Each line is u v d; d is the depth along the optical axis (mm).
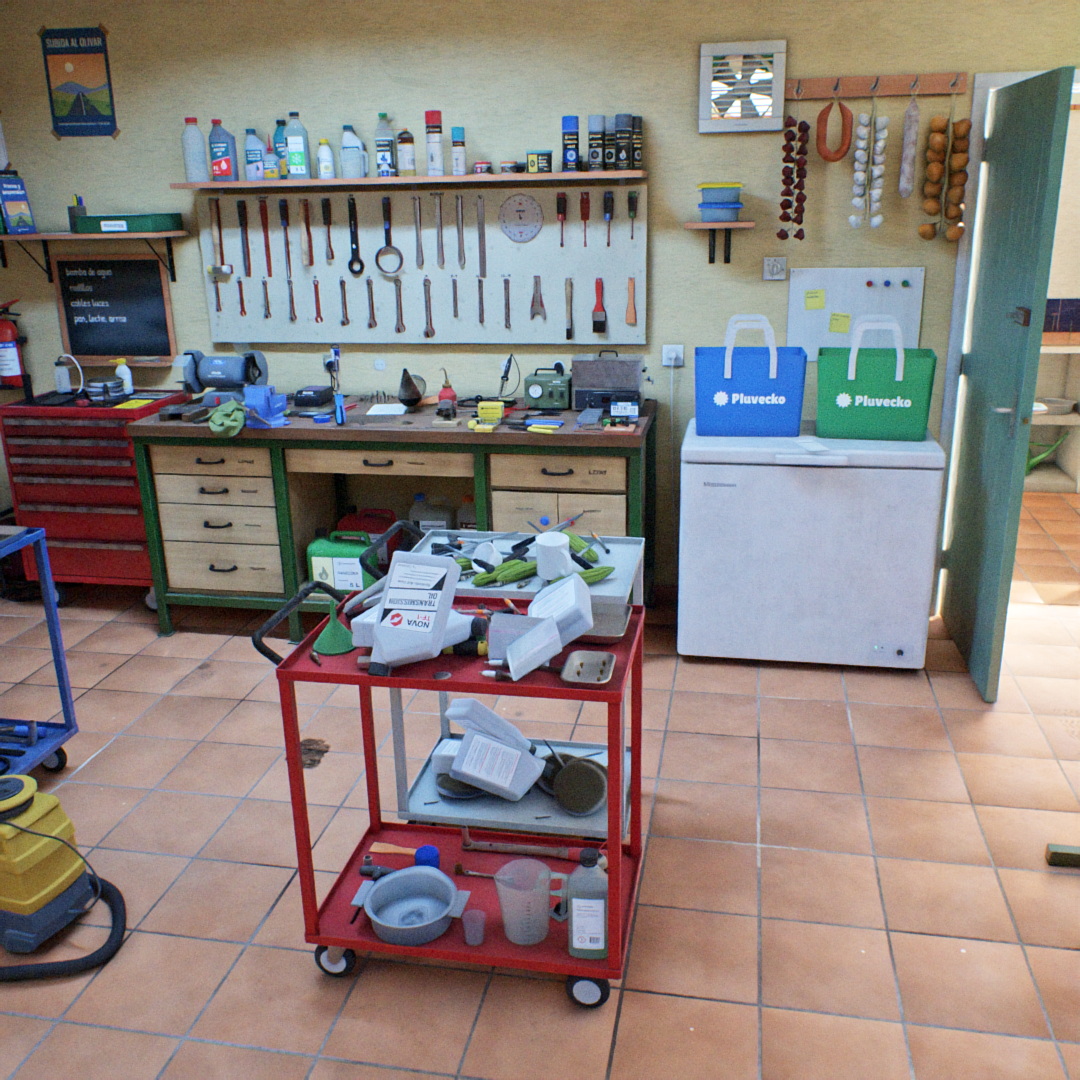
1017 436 3374
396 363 4548
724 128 3985
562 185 4190
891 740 3440
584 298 4268
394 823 2791
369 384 4600
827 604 3839
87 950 2559
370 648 2318
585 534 3936
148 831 3036
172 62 4335
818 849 2885
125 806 3164
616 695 2044
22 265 4741
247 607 4291
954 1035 2244
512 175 3981
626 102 4050
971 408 3969
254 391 3941
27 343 4857
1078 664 3950
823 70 3888
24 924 2506
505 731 3079
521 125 4150
